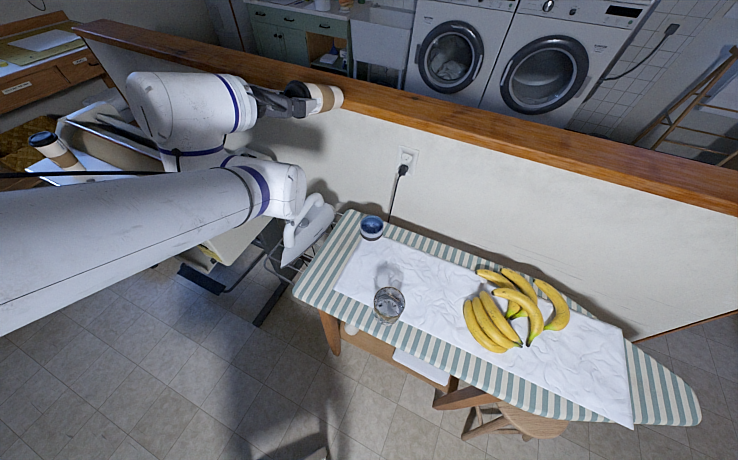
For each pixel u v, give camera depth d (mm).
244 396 1388
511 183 772
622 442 1306
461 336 742
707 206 593
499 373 691
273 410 1354
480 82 2156
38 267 156
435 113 764
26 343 1520
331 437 1293
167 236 242
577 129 2779
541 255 918
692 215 629
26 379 1412
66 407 1343
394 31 2352
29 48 1797
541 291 834
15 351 1493
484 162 762
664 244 707
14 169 1862
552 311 792
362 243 926
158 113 373
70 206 181
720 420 1369
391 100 804
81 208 185
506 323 696
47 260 160
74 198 187
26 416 1317
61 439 1267
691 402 661
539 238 870
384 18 2706
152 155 1019
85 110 1217
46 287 161
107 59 1192
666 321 889
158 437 1279
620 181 633
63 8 2174
